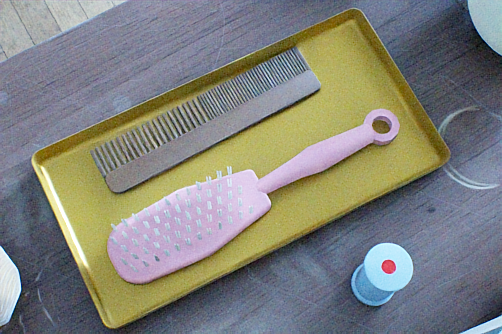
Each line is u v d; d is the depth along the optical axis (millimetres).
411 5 613
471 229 555
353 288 535
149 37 601
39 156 556
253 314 533
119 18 606
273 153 569
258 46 600
